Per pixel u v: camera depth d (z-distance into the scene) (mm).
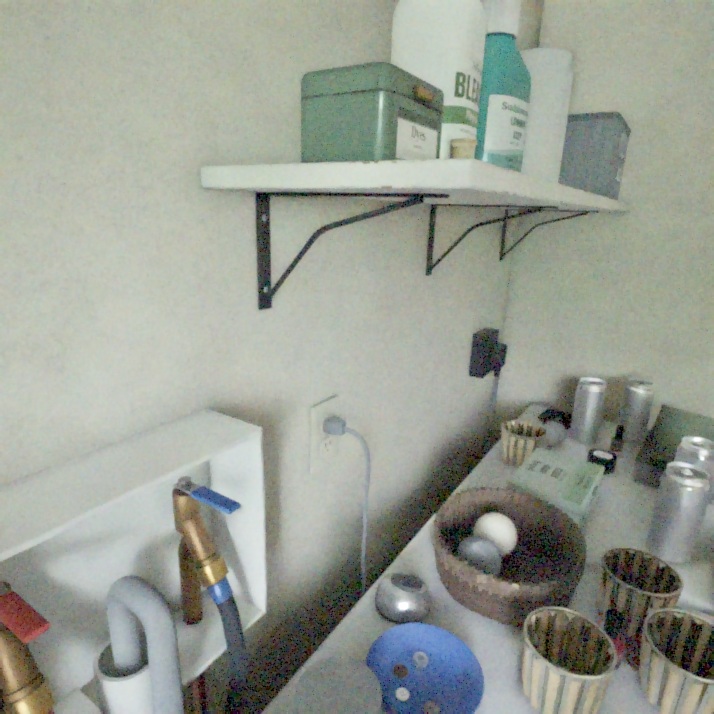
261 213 579
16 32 352
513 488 932
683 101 1186
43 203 387
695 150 1195
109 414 468
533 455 1037
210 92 496
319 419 760
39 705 373
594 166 1045
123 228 446
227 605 517
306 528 797
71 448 443
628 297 1343
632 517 946
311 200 658
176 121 470
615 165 1083
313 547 826
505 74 705
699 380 1296
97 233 427
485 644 656
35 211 383
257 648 743
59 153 390
